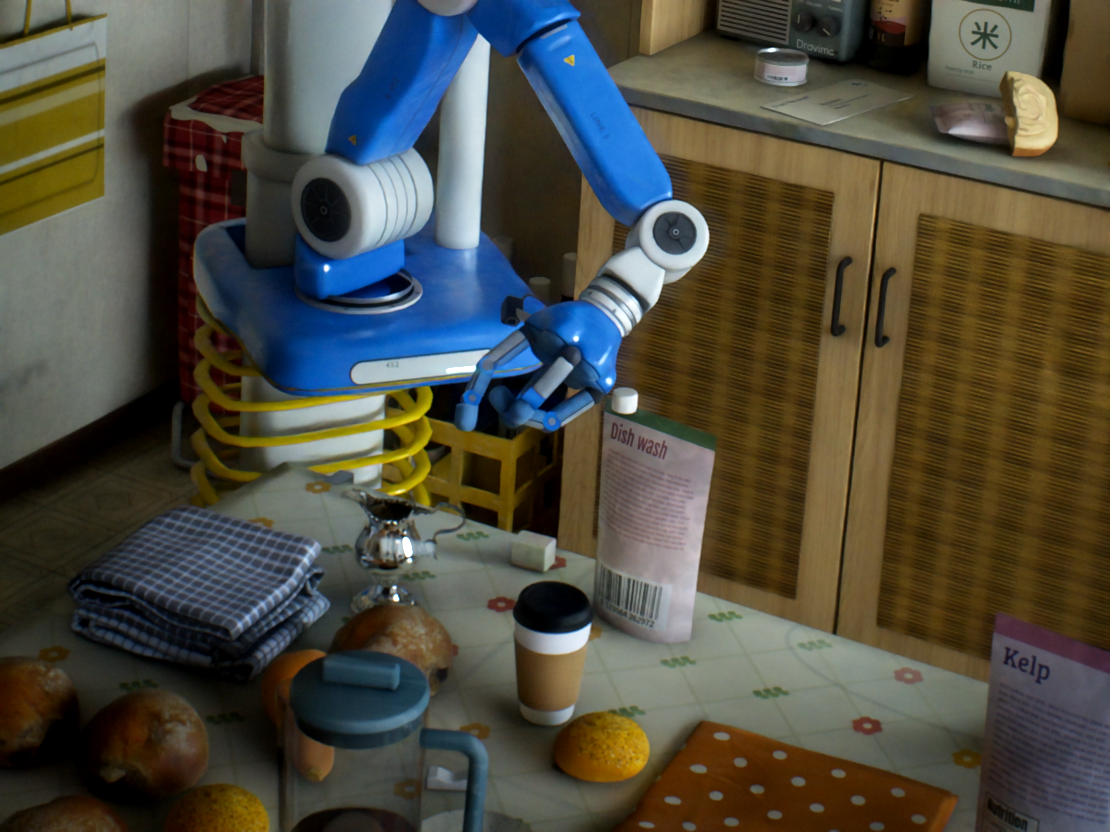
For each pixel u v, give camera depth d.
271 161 2.508
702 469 2.005
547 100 2.241
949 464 3.088
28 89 3.450
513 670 1.973
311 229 2.412
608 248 3.272
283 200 2.527
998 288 3.006
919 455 3.106
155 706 1.769
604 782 1.821
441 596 2.087
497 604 2.080
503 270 2.563
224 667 1.920
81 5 3.608
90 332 3.774
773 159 3.124
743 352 3.200
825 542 3.203
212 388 2.578
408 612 1.935
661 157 3.200
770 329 3.174
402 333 2.380
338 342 2.351
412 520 2.037
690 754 1.859
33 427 3.686
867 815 1.793
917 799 1.817
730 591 3.290
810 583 3.227
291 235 2.538
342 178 2.377
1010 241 2.986
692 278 3.215
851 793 1.819
